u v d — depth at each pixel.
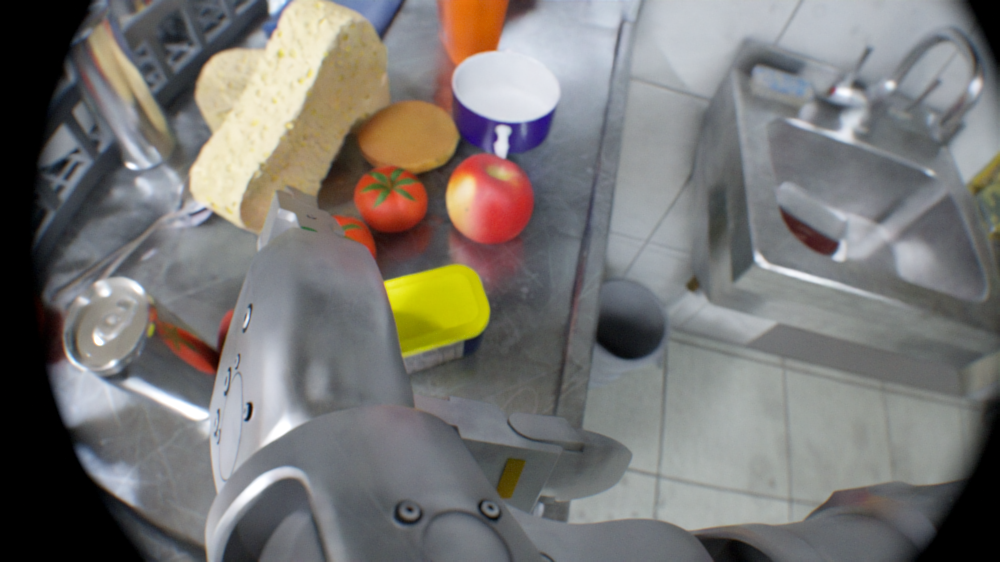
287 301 0.104
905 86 0.575
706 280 0.548
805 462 1.169
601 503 1.052
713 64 0.632
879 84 0.536
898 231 0.633
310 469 0.070
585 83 0.527
